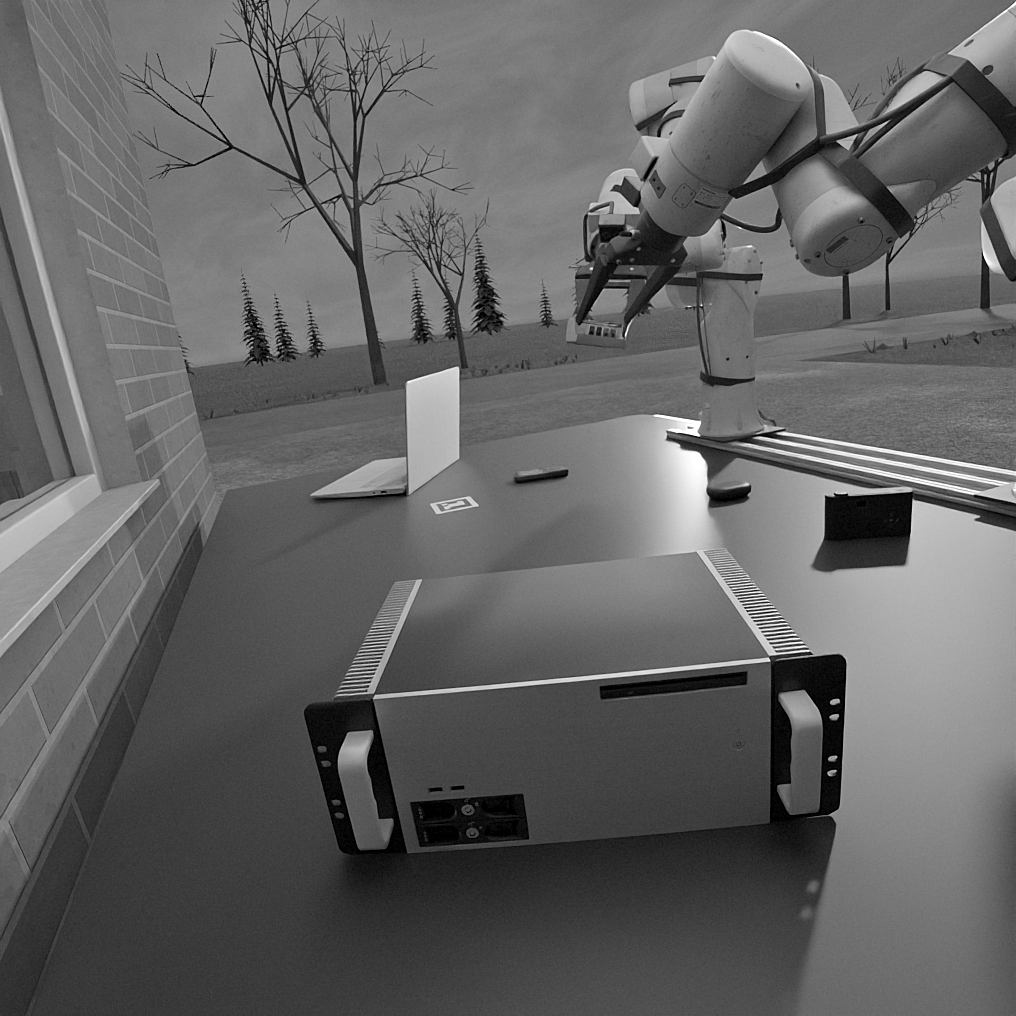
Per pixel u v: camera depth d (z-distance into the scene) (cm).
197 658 75.4
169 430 152.6
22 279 101.2
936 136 53.1
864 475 111.1
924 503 96.9
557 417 803.1
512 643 44.6
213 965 36.0
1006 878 35.1
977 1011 28.6
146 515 116.4
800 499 106.2
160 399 149.2
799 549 85.8
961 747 45.8
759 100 59.1
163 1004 33.8
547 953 34.7
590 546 96.8
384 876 41.3
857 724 50.0
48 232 105.0
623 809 41.6
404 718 40.0
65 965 36.7
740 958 33.0
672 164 68.3
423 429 145.7
